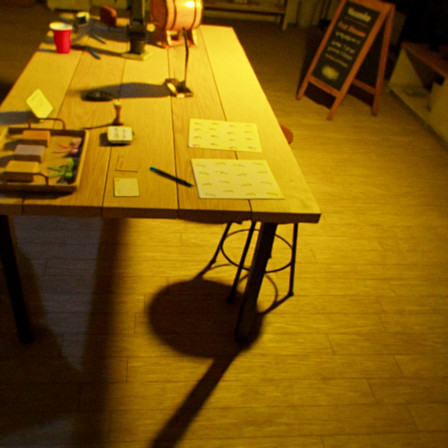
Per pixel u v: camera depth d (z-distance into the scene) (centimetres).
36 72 176.1
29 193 112.9
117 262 202.7
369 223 246.5
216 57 212.9
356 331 184.6
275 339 177.2
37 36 443.7
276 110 357.2
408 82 408.4
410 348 180.3
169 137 144.1
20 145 124.4
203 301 189.2
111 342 168.4
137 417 146.5
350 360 172.8
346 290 203.1
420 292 206.9
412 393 163.9
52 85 167.6
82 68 184.5
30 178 115.4
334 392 161.0
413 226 248.4
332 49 348.4
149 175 125.1
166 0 202.6
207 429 145.6
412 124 362.2
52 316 175.2
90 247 208.7
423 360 176.3
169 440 141.6
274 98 376.9
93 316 177.2
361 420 153.5
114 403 149.5
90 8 530.3
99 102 160.0
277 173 132.9
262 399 156.0
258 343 174.8
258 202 119.9
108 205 112.2
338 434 148.7
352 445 146.2
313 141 319.9
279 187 126.9
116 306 182.4
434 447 148.4
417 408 159.3
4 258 137.8
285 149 145.5
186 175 127.1
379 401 160.0
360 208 257.4
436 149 329.6
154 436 142.1
